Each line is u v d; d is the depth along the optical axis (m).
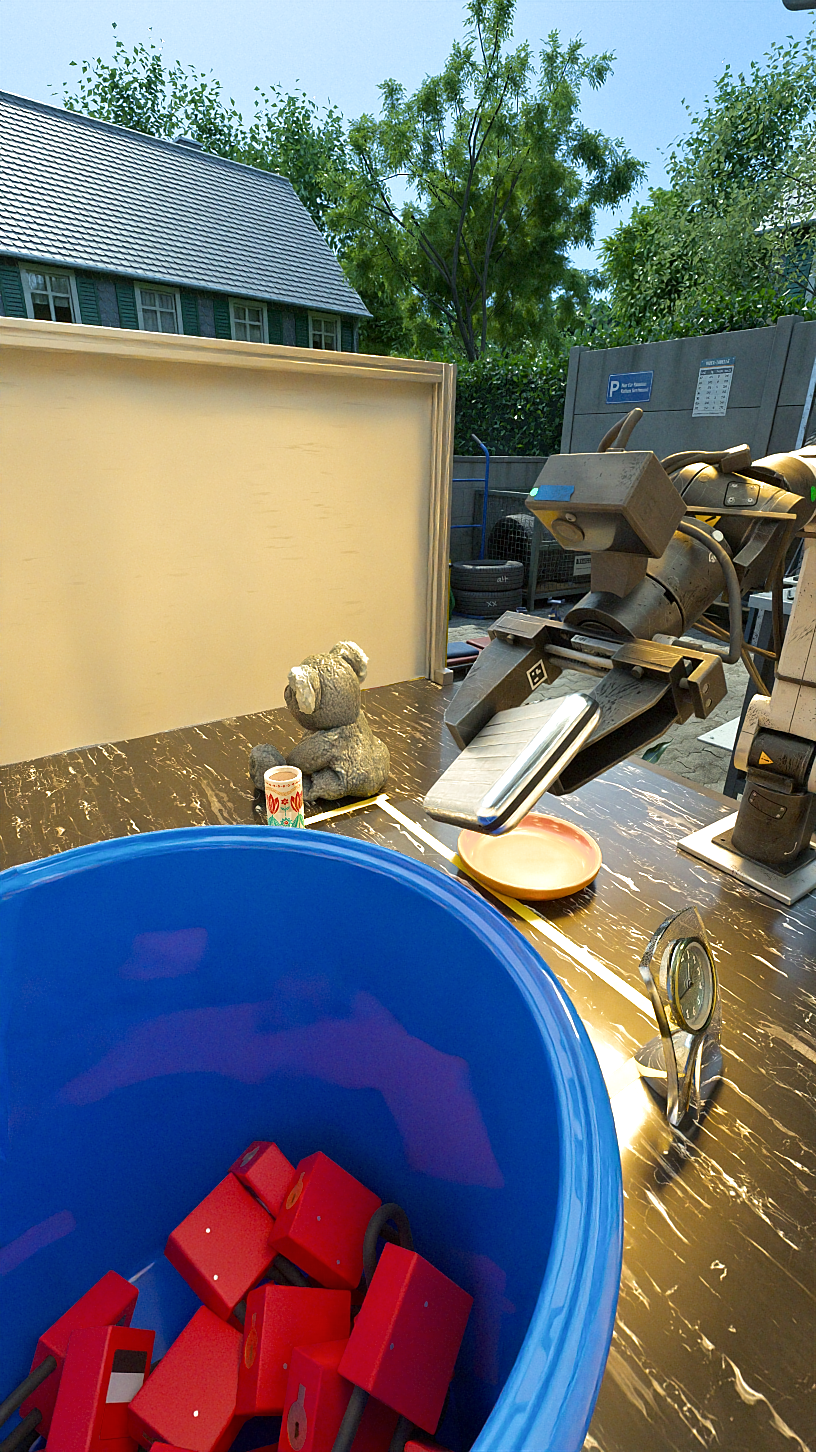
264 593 1.112
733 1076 0.501
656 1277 0.377
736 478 0.400
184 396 0.947
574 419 6.520
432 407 1.178
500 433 9.113
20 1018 0.288
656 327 7.339
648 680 0.331
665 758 3.026
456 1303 0.267
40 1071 0.301
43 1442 0.304
